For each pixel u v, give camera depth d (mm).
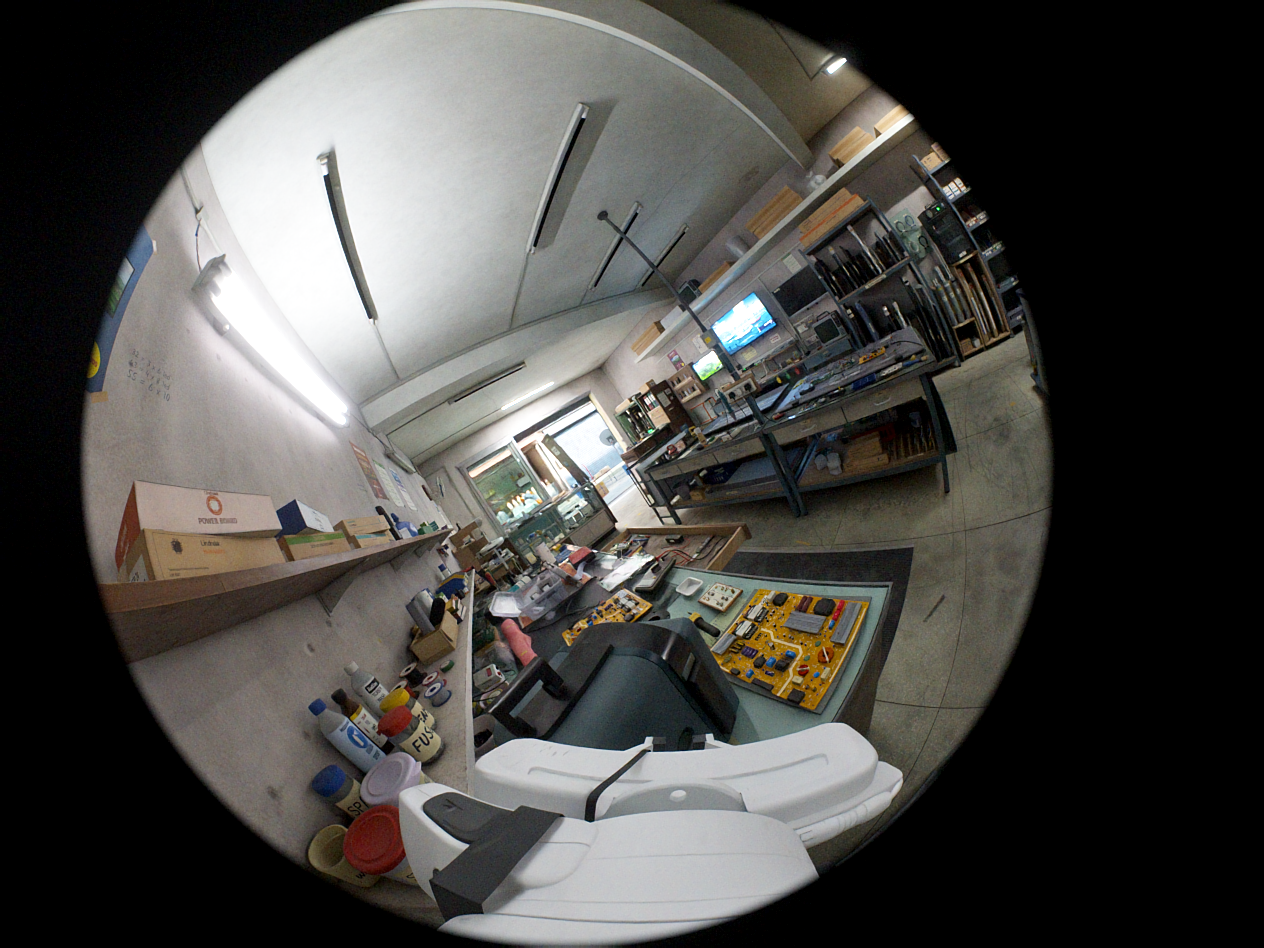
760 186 1949
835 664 255
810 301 2381
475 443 5675
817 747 53
